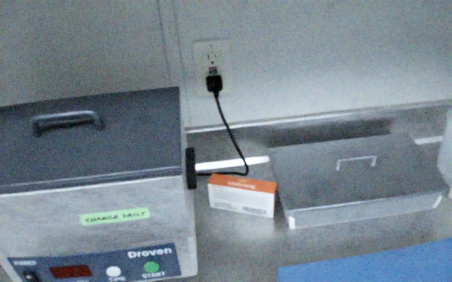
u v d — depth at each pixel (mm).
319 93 777
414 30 712
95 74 697
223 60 703
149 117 550
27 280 559
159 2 633
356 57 736
